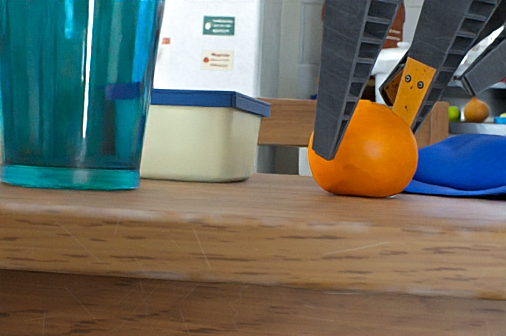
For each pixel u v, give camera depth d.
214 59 2.336
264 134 1.414
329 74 0.441
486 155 0.560
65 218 0.283
